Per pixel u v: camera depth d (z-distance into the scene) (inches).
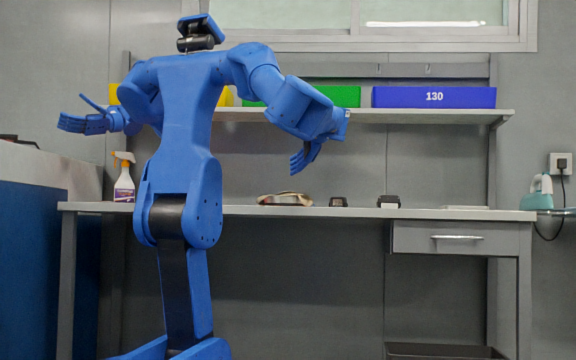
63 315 102.04
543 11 124.09
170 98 89.54
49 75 130.29
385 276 123.96
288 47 127.04
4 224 92.14
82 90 129.69
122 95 94.44
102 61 129.67
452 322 122.72
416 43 125.33
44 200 103.77
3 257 92.08
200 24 91.69
